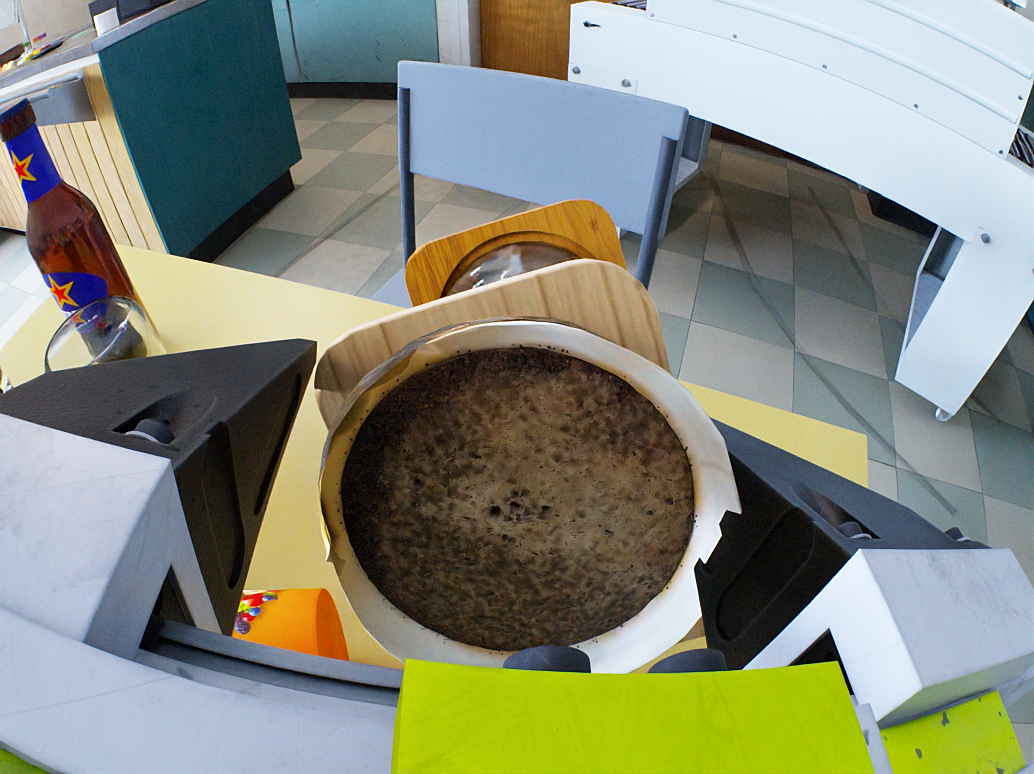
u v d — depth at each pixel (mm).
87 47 927
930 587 54
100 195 1396
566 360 87
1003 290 902
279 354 93
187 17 1169
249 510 75
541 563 98
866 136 950
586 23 1190
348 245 1732
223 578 64
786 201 1952
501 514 96
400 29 2288
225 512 65
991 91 682
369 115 2483
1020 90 630
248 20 1394
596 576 99
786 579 71
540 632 104
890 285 1632
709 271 1635
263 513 83
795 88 992
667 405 87
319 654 187
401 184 782
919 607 51
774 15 903
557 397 88
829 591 61
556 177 668
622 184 632
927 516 1069
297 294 417
